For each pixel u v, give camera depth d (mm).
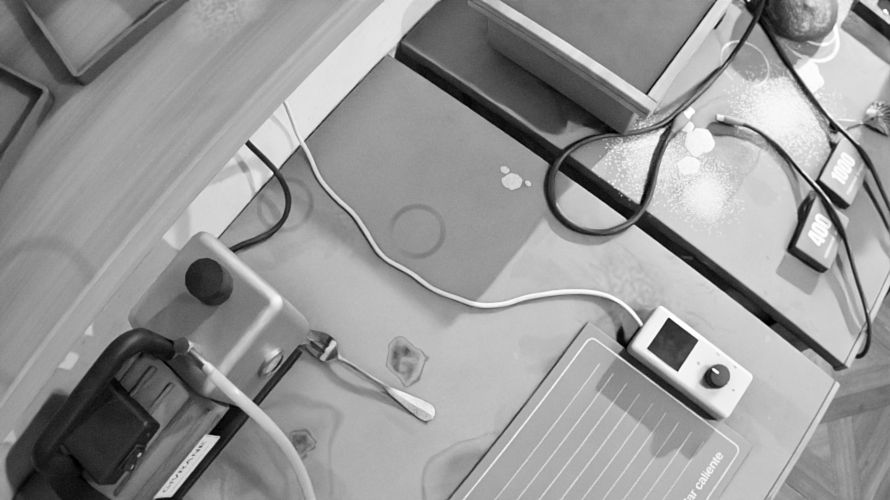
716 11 654
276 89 264
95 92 259
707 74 752
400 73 757
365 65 749
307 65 272
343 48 685
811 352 1496
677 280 680
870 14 761
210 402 549
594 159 721
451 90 840
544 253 692
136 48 265
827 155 719
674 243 792
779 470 618
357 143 732
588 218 702
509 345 665
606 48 649
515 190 713
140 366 532
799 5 720
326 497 624
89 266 237
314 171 719
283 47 262
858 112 736
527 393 651
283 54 261
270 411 650
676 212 702
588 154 723
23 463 612
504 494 619
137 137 252
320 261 694
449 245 697
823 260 666
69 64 255
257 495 625
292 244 700
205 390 522
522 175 717
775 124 732
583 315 672
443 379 657
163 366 531
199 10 269
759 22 774
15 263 238
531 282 683
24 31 271
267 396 654
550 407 643
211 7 269
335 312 678
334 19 267
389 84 753
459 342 667
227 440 622
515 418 640
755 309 774
